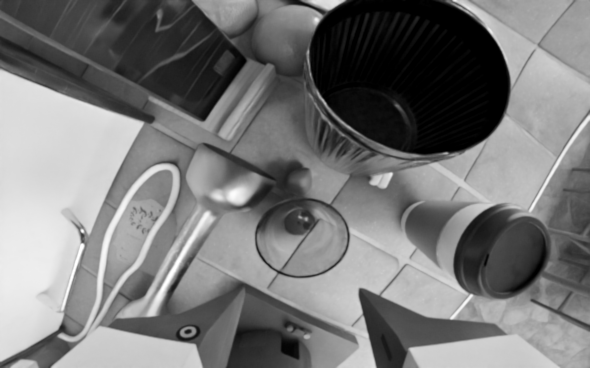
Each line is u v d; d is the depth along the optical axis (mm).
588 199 1075
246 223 207
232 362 164
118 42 95
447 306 212
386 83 172
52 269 174
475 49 87
